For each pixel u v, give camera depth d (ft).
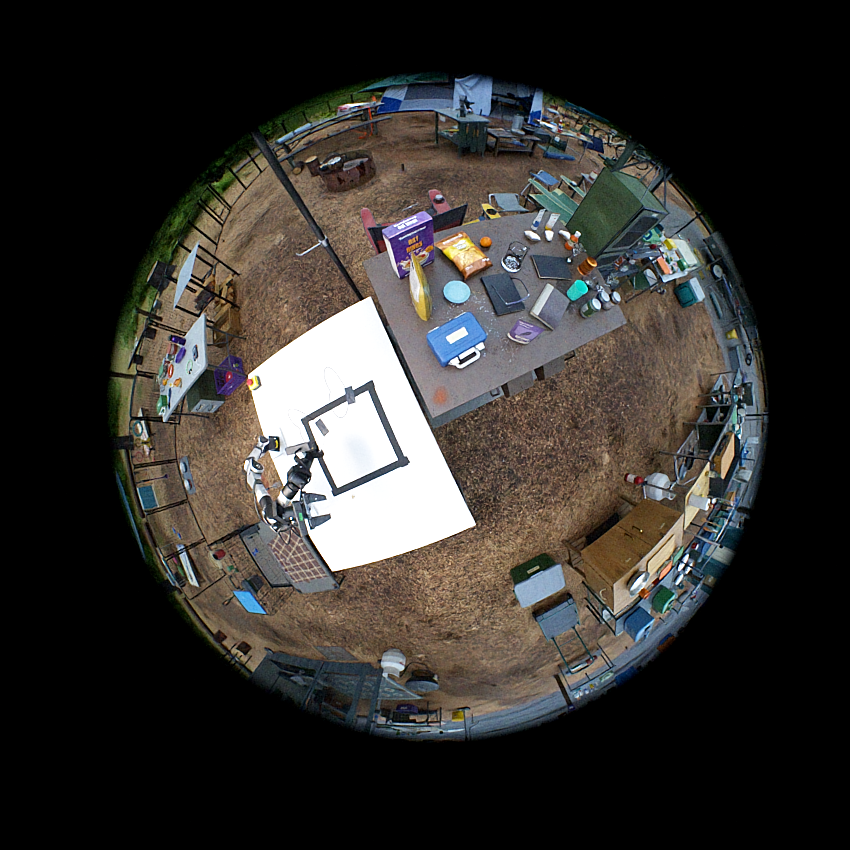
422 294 2.322
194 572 5.431
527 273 3.104
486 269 3.105
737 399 3.616
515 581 5.306
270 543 5.383
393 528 3.564
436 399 3.033
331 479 3.596
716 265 5.502
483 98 5.169
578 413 6.226
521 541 6.085
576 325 3.071
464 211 3.523
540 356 3.052
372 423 3.631
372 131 6.740
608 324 3.074
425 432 3.623
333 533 3.558
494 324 3.070
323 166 5.130
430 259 2.992
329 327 3.695
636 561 3.106
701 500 2.892
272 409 3.645
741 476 2.783
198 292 4.706
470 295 3.087
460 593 6.015
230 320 5.751
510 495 6.146
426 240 2.517
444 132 5.834
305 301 6.384
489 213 5.030
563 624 5.308
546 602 5.960
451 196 6.549
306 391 3.654
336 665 5.428
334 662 5.639
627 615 3.292
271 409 3.645
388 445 3.617
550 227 3.042
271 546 5.411
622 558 3.517
